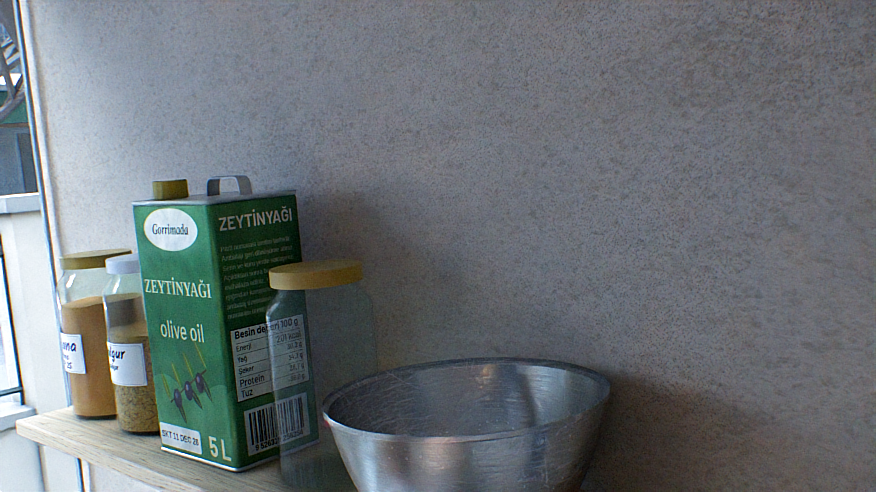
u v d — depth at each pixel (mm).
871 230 664
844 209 675
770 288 723
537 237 873
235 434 993
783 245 711
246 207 991
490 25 873
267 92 1124
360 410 854
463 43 899
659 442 815
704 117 739
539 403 878
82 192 1498
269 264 1016
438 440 677
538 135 854
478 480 690
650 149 777
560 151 840
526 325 899
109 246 1462
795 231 702
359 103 1014
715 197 743
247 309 997
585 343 853
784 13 683
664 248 782
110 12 1351
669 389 799
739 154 724
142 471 1041
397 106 975
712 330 763
